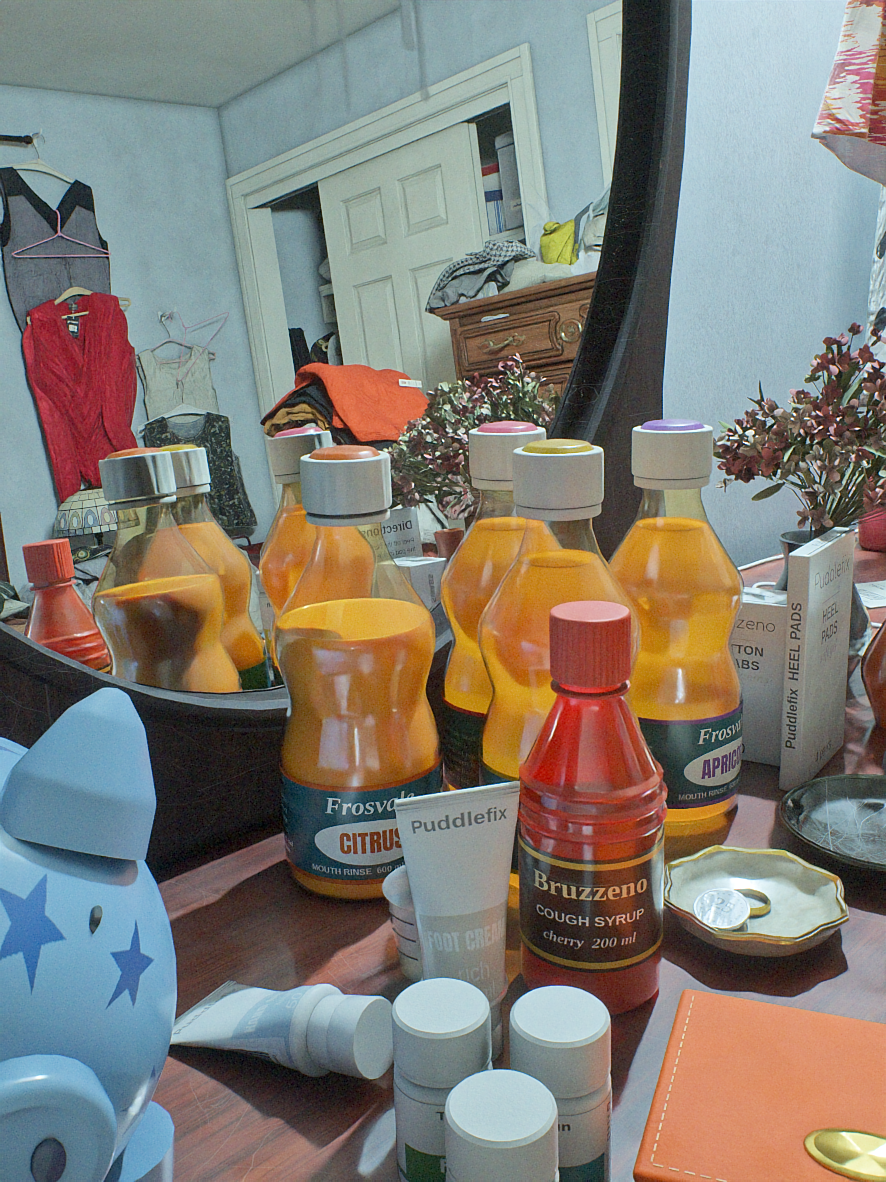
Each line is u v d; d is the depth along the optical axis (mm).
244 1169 367
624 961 430
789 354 1227
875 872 514
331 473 496
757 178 1131
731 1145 338
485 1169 292
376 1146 375
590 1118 334
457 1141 295
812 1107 352
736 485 1190
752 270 1150
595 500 501
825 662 641
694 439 562
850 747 691
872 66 952
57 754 300
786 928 488
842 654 669
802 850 565
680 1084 365
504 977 413
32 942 275
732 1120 348
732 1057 377
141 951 302
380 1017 400
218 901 535
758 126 1118
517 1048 337
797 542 777
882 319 1265
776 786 639
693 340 1094
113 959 291
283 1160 370
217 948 495
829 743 667
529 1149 291
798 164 1182
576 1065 329
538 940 439
